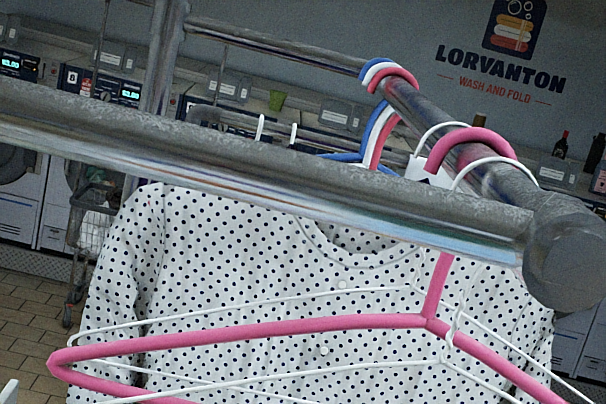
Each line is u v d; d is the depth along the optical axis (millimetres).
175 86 6029
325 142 1851
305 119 6140
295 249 1031
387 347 1066
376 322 573
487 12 7179
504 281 1042
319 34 7218
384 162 1874
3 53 5764
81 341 1068
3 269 6168
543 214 354
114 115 343
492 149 541
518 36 7240
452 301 1055
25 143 345
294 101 6547
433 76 7333
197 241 1029
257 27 7196
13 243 6161
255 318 1057
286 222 1017
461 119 7445
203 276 1040
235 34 1145
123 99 5864
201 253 1033
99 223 5318
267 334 578
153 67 1152
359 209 352
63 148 344
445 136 539
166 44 1143
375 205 351
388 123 991
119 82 5829
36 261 6181
